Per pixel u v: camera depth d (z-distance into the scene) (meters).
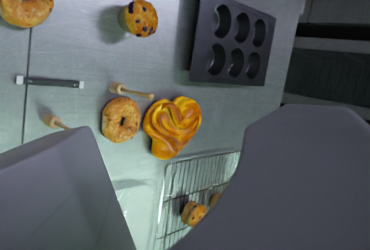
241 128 0.977
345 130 0.058
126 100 0.598
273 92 1.075
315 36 2.680
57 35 0.499
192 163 0.837
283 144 0.054
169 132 0.677
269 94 1.057
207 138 0.859
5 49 0.450
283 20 1.009
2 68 0.453
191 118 0.711
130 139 0.661
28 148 0.085
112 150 0.633
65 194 0.083
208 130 0.854
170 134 0.680
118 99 0.595
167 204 0.801
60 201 0.082
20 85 0.476
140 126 0.672
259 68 0.908
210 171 0.880
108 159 0.631
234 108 0.922
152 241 0.792
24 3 0.436
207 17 0.696
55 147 0.081
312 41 2.174
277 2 0.957
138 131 0.672
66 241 0.083
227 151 0.949
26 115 0.493
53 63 0.505
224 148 0.933
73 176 0.087
